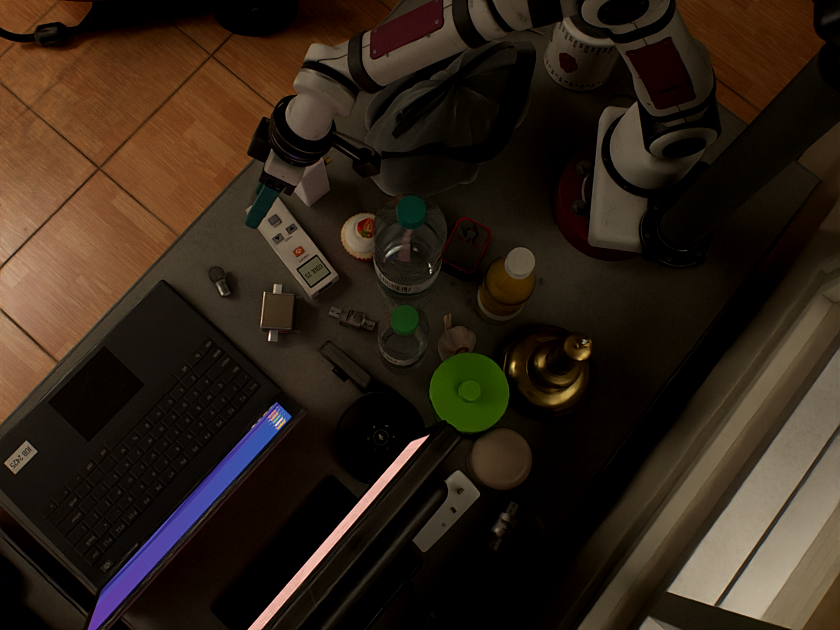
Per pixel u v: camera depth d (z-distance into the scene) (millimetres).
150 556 917
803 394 850
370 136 1128
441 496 713
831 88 620
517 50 1093
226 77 2053
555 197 1184
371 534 661
